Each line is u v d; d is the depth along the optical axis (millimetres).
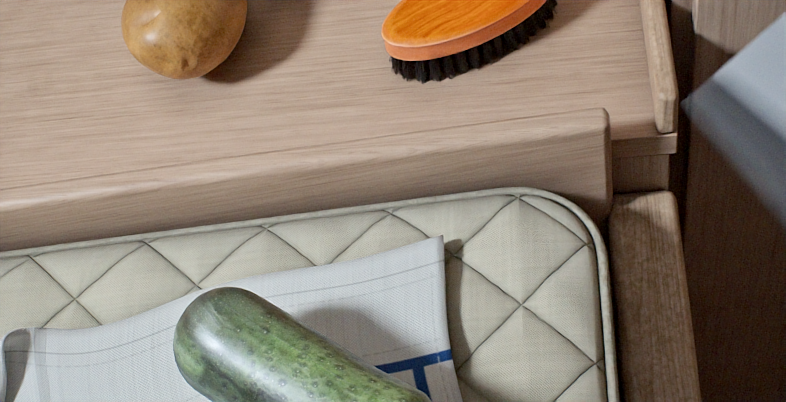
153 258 647
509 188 647
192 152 698
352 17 740
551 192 642
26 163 716
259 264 631
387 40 676
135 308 628
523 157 636
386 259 611
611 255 673
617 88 672
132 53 692
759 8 644
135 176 650
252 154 646
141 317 616
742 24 656
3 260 671
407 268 606
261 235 647
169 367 596
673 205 681
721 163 767
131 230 679
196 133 706
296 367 516
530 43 703
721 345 982
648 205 682
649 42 647
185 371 542
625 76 676
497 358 576
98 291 640
